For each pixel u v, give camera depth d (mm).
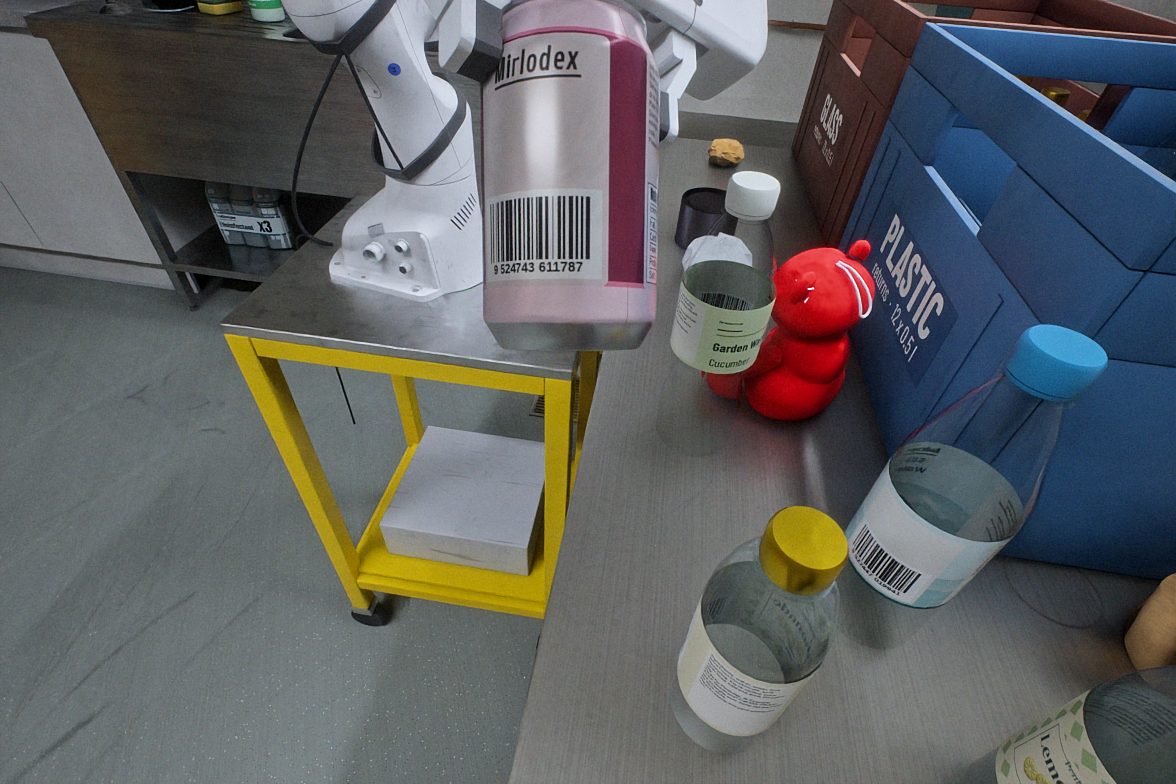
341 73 1393
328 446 1611
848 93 743
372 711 1119
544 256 185
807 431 509
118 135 1600
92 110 1562
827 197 773
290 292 746
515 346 201
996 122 392
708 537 422
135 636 1202
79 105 1627
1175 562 392
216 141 1565
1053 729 256
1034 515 384
